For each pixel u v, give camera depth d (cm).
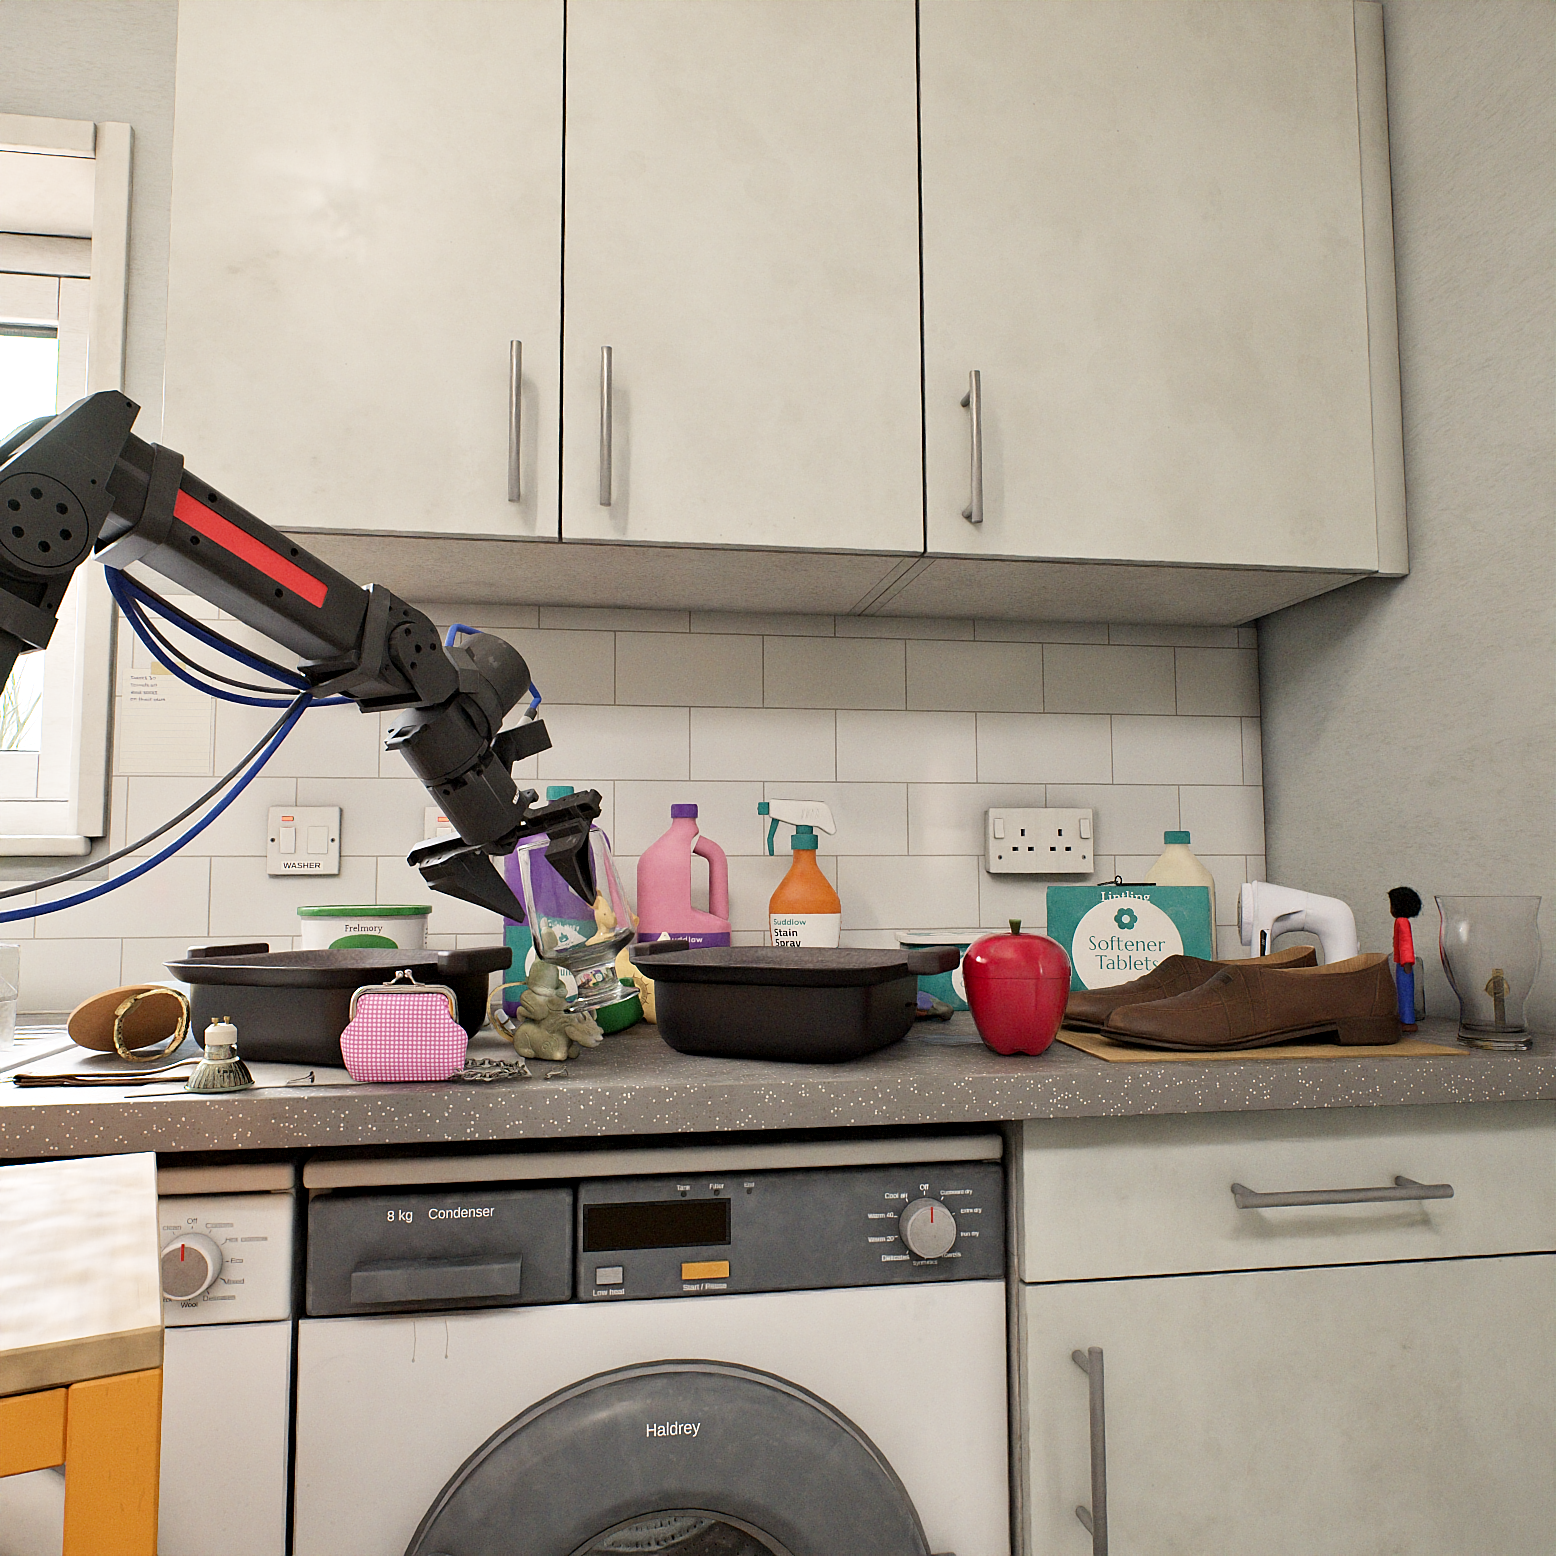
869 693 161.6
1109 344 135.9
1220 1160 104.0
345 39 124.8
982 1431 101.8
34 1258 52.9
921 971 103.8
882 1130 105.9
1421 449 138.4
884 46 134.4
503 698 88.9
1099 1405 96.1
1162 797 167.1
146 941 144.8
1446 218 134.7
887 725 161.6
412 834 150.7
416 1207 95.7
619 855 154.6
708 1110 93.4
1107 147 137.8
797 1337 100.0
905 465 130.9
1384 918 144.0
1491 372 127.8
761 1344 99.5
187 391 119.5
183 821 146.5
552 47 128.3
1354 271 141.6
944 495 131.3
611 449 121.8
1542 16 121.4
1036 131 136.5
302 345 121.6
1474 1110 108.1
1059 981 105.2
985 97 135.8
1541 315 121.2
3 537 58.7
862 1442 101.0
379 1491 94.0
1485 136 129.0
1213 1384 102.3
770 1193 100.2
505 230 125.9
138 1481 44.2
